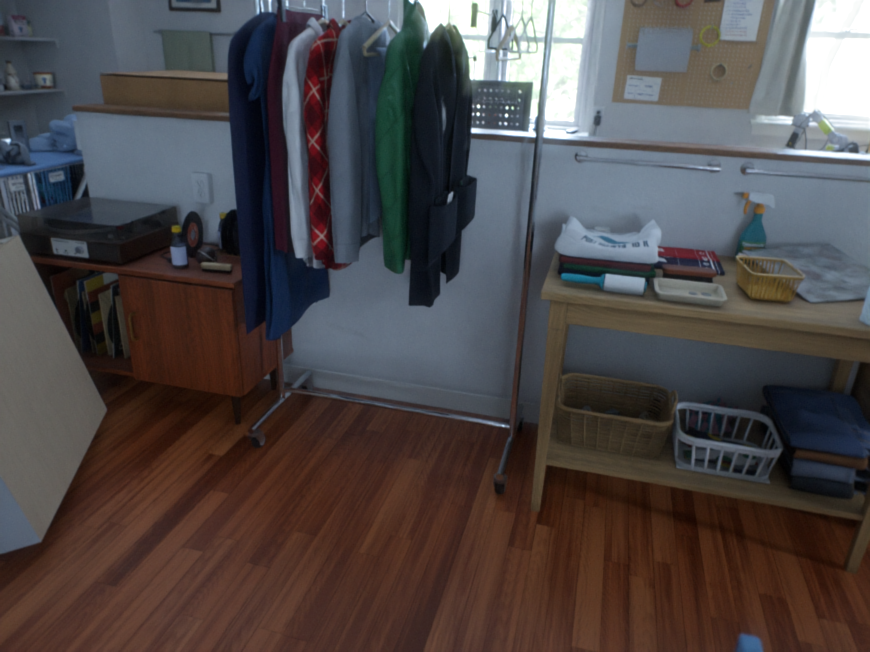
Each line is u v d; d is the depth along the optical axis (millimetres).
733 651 1650
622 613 1749
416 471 2302
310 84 1820
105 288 2635
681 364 2392
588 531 2045
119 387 2776
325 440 2461
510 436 2330
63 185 4708
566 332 2371
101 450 2350
